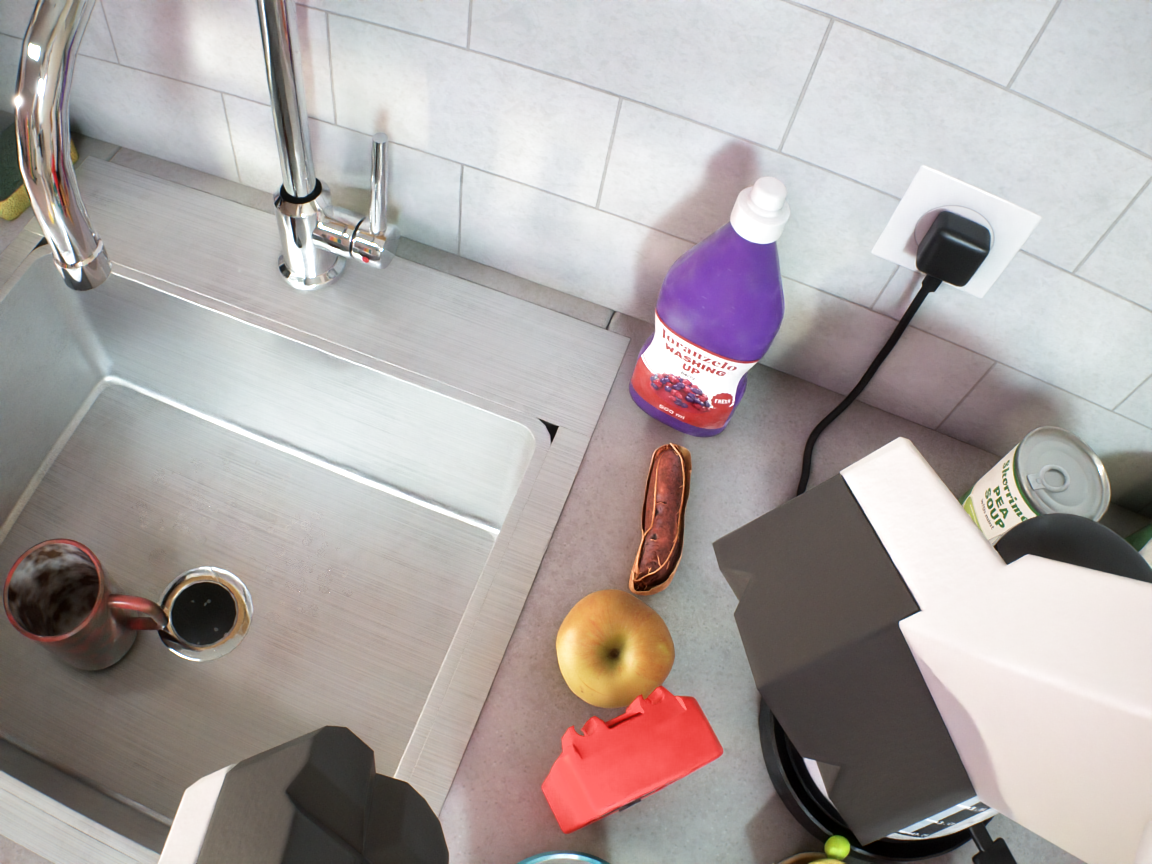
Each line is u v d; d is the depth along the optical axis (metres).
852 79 0.454
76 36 0.311
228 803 0.061
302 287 0.654
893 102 0.457
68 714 0.633
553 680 0.541
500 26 0.500
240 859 0.055
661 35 0.472
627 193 0.583
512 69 0.525
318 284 0.655
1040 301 0.532
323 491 0.764
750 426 0.653
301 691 0.676
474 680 0.532
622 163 0.562
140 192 0.684
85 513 0.718
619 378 0.658
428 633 0.716
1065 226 0.479
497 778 0.506
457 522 0.768
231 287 0.649
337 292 0.660
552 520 0.593
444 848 0.071
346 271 0.670
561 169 0.583
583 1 0.469
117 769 0.620
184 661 0.672
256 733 0.654
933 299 0.566
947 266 0.508
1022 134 0.441
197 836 0.060
